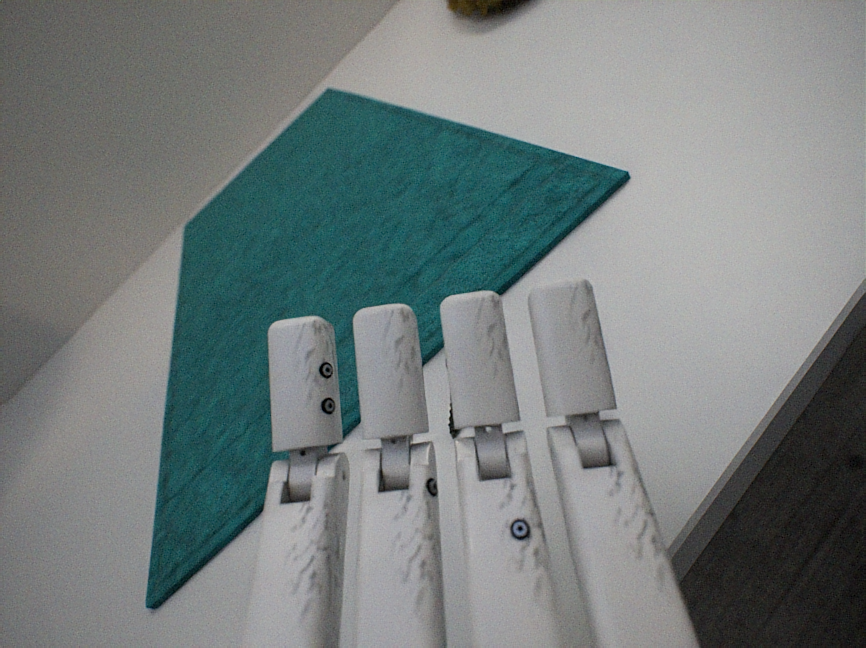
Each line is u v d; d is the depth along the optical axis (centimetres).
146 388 39.1
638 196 19.6
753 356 13.3
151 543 25.1
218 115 70.1
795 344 12.8
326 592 8.3
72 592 26.7
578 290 9.8
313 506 9.1
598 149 23.1
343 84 64.8
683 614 7.2
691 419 13.2
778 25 20.9
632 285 17.1
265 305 34.1
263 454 23.3
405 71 50.9
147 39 62.8
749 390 12.8
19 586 30.9
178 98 66.8
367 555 8.4
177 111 67.3
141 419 35.8
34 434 50.0
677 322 15.2
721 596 65.8
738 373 13.2
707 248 16.2
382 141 40.7
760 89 19.2
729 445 12.3
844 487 65.1
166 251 66.5
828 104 16.9
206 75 67.6
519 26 39.3
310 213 40.3
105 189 65.9
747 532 68.3
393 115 43.1
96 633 23.2
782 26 20.7
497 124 30.9
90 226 66.4
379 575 8.2
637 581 7.5
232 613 18.8
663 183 19.2
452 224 26.0
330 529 8.9
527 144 26.5
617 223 19.4
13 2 55.3
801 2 20.9
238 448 25.0
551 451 9.9
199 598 20.4
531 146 26.1
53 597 27.6
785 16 21.0
